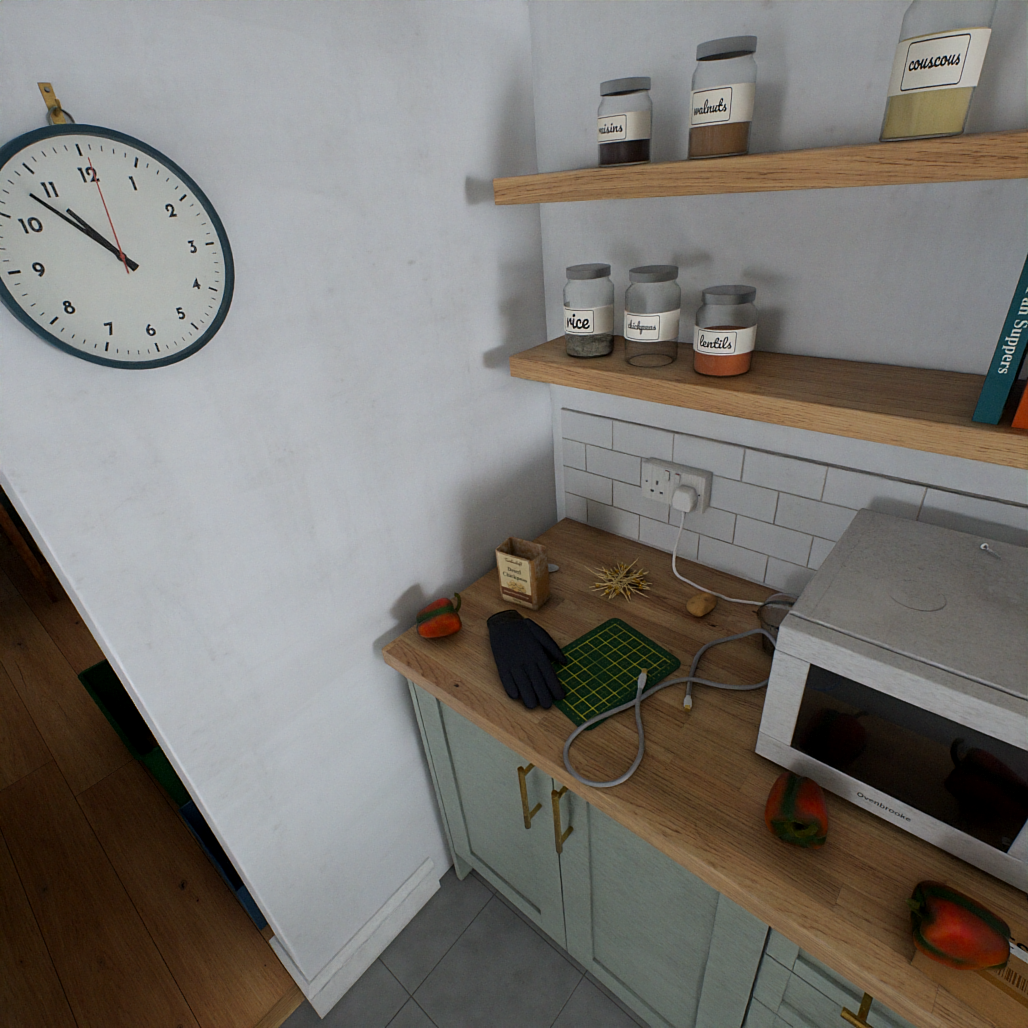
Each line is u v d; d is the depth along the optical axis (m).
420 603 1.273
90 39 0.626
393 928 1.527
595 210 1.124
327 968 1.383
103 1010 1.461
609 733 0.951
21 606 3.010
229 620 0.943
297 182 0.828
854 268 0.892
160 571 0.840
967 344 0.844
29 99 0.605
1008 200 0.751
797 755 0.829
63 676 2.528
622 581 1.250
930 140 0.613
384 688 1.264
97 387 0.720
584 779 0.876
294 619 1.037
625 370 1.003
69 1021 1.448
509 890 1.426
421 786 1.470
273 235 0.824
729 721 0.951
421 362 1.086
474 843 1.465
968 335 0.838
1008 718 0.615
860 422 0.777
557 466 1.498
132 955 1.563
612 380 1.006
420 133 0.950
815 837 0.741
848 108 0.814
